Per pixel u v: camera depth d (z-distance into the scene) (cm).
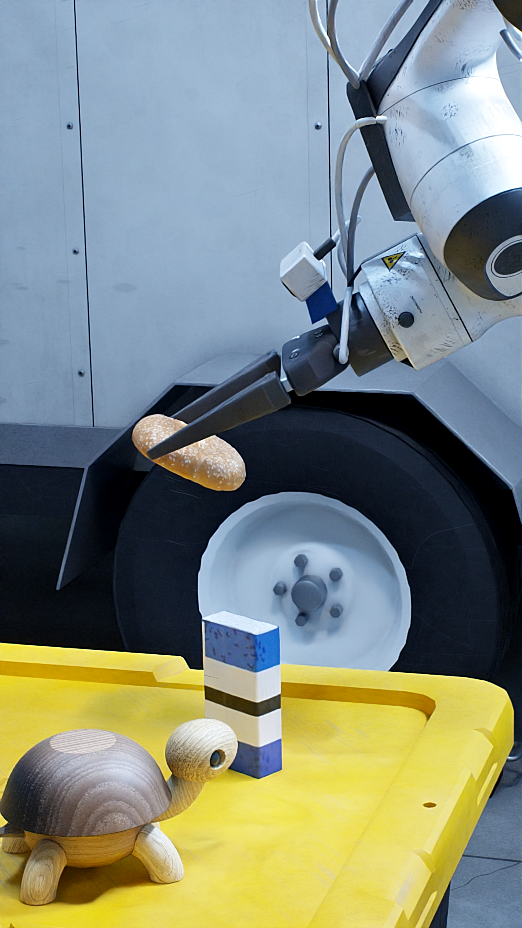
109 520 336.4
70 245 334.4
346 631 320.6
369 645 319.4
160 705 161.4
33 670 168.3
